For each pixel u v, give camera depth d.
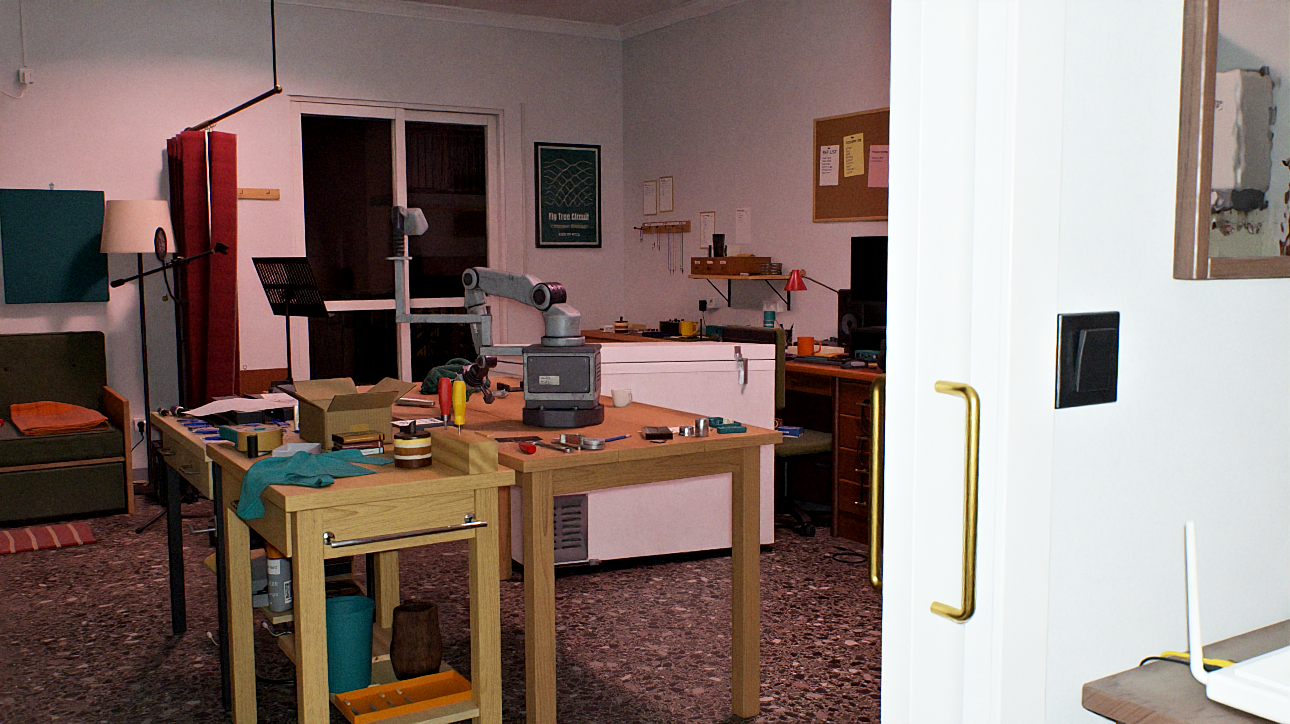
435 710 2.639
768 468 4.778
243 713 3.034
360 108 6.955
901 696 1.027
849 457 4.947
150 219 5.921
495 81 7.377
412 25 7.056
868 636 3.729
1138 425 1.094
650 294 7.722
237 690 3.021
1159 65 1.067
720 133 6.940
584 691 3.273
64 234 6.084
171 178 6.308
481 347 3.156
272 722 3.069
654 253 7.650
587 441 2.747
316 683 2.430
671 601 4.119
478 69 7.308
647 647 3.638
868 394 4.818
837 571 4.496
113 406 5.835
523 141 7.500
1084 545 1.065
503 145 7.464
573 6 7.127
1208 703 1.005
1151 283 1.087
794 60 6.316
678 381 4.582
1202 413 1.148
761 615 3.953
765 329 4.994
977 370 1.005
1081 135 1.016
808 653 3.574
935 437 1.007
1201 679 1.011
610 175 7.883
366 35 6.910
